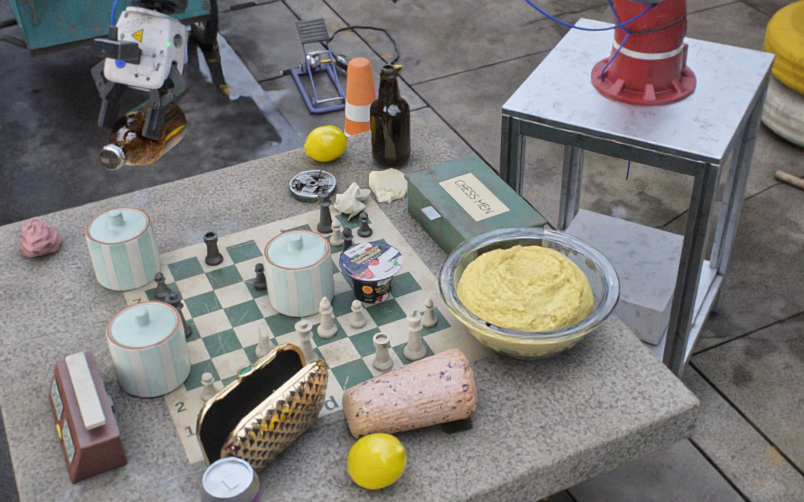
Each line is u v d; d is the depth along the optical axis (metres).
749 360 2.413
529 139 3.230
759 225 2.835
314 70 3.599
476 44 3.772
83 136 3.313
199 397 1.366
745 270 2.680
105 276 1.534
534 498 1.289
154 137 1.421
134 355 1.317
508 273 1.378
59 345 1.456
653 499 2.097
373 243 1.529
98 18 3.180
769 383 2.351
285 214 1.699
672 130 1.904
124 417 1.341
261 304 1.515
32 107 3.473
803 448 2.197
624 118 1.944
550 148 3.184
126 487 1.249
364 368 1.401
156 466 1.274
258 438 1.185
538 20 3.921
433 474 1.251
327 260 1.462
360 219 1.629
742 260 2.713
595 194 2.976
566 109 1.977
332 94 3.497
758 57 2.125
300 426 1.257
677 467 2.162
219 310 1.507
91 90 3.560
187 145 3.253
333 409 1.341
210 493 1.093
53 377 1.358
